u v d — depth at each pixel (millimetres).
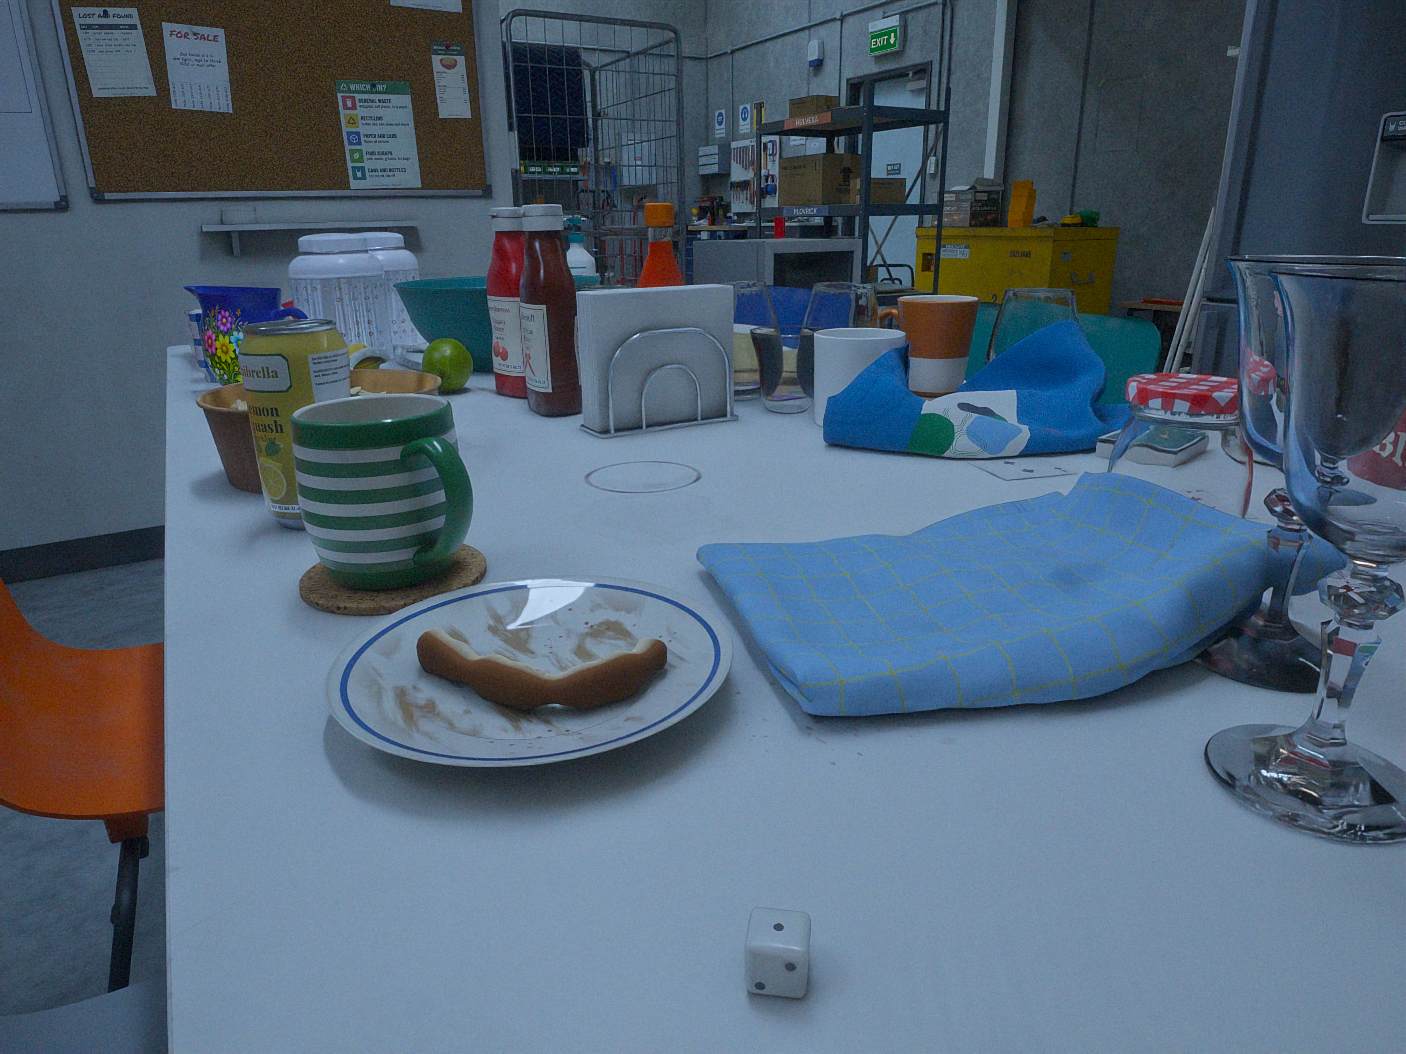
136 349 2434
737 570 439
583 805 294
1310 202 2293
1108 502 485
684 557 512
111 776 813
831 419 742
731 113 9018
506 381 995
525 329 893
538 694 331
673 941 237
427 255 2759
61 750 840
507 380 993
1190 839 272
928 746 324
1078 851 268
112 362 2414
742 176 9022
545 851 273
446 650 354
